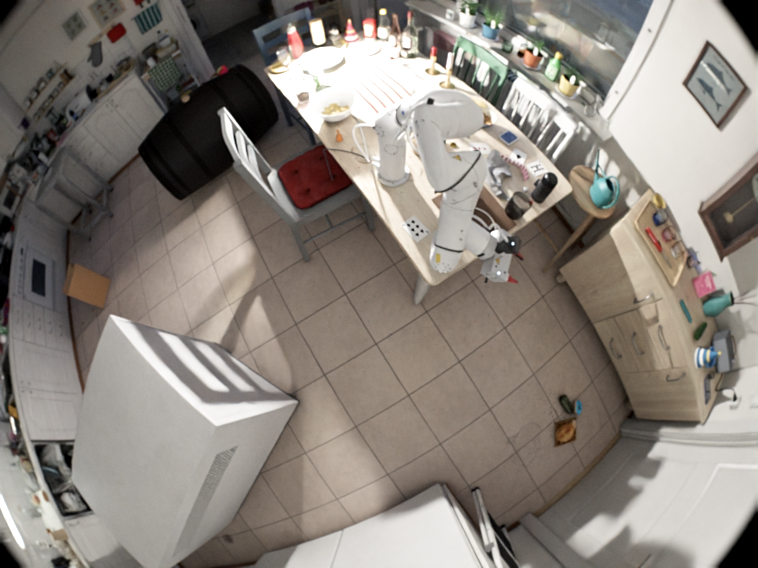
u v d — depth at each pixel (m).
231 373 1.233
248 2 2.803
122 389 0.721
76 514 0.705
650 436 1.003
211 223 1.951
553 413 1.433
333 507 1.373
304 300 1.739
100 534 0.760
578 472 1.285
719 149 0.412
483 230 0.754
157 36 1.627
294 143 2.104
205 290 1.804
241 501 1.252
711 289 0.666
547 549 0.824
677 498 0.438
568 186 1.034
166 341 1.030
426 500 1.166
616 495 0.869
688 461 0.556
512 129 1.133
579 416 1.403
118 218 2.091
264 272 1.808
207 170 1.735
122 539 0.521
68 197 1.803
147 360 0.747
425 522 0.959
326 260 1.802
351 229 1.853
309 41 1.557
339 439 1.498
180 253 1.904
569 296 1.628
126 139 1.993
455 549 0.668
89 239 2.055
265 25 1.282
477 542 0.767
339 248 1.819
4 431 0.566
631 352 1.140
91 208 2.205
